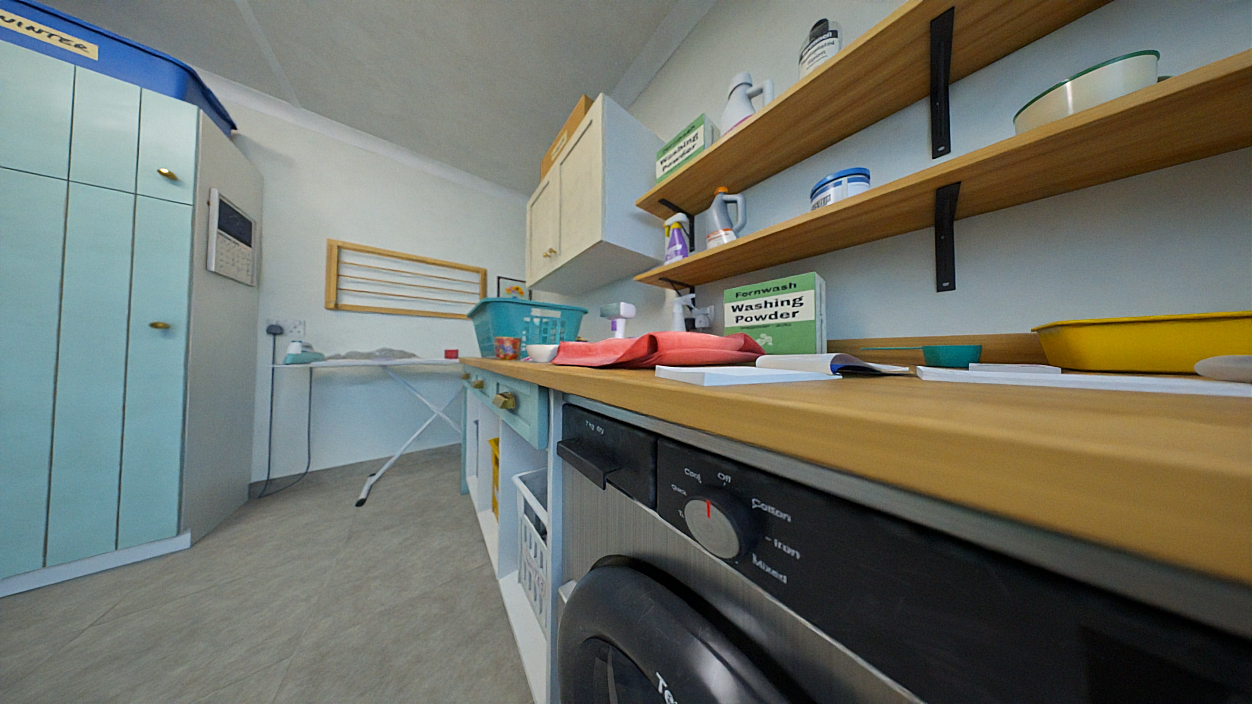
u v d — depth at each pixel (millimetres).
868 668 124
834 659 134
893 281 512
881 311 525
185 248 863
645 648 183
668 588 237
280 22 943
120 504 786
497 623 640
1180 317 228
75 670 545
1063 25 376
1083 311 363
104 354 775
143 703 494
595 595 244
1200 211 309
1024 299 399
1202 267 308
